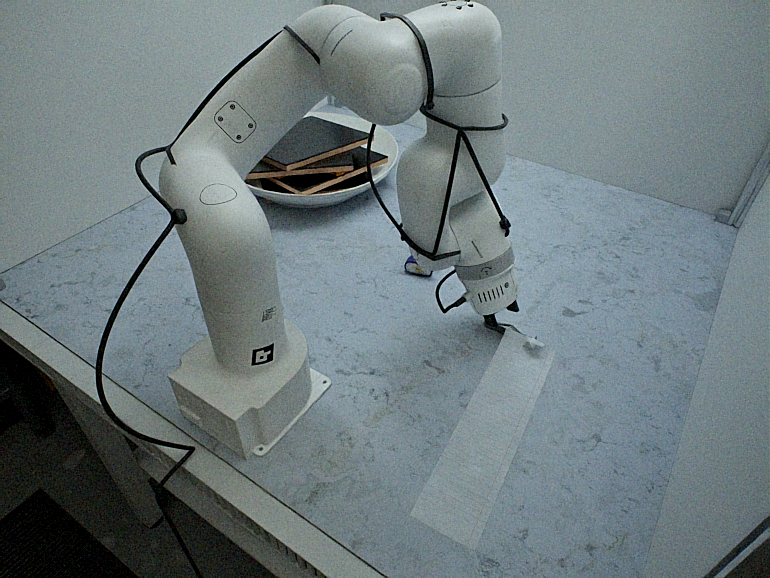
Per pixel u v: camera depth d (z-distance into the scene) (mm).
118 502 1346
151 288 795
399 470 579
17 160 772
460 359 701
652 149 974
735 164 912
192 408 586
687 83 886
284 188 963
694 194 976
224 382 570
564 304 786
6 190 775
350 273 830
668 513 509
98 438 1031
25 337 719
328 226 925
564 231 928
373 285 810
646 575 486
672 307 786
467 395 657
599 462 591
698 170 950
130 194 951
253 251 473
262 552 1035
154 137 948
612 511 549
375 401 647
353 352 707
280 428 599
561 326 751
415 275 830
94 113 841
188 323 741
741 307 605
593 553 517
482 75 489
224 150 538
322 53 484
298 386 599
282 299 782
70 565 1228
